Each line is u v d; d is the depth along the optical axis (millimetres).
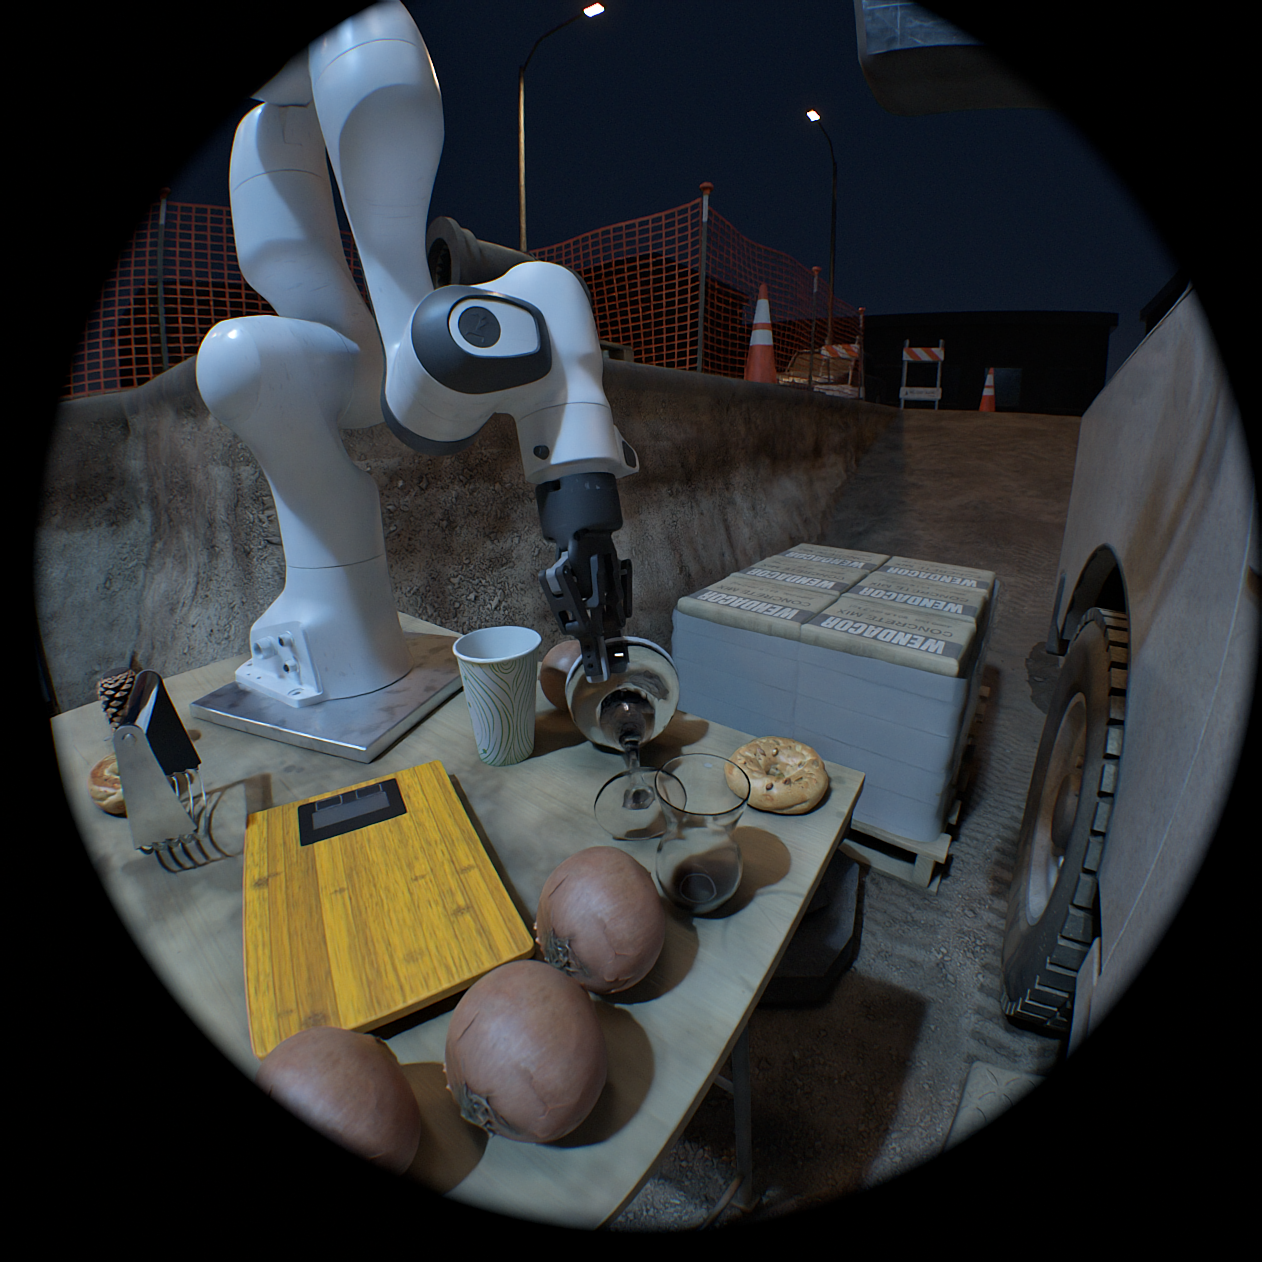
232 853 371
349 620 576
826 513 4360
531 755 514
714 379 2821
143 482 2081
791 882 367
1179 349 543
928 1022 974
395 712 553
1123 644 804
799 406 4004
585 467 459
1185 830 350
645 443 2359
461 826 390
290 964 270
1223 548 387
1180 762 412
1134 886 443
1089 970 501
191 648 1396
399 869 347
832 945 1065
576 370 452
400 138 393
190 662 1384
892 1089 852
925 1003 1016
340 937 292
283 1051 178
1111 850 553
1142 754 528
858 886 1337
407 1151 173
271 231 468
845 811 436
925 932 1188
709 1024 271
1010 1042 898
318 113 383
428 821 394
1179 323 536
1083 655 953
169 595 1775
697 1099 238
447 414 432
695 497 2730
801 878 370
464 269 1851
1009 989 884
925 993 1038
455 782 473
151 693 364
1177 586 508
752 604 1595
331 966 273
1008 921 1088
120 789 385
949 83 324
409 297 482
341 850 360
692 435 2690
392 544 1410
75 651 1985
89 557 2101
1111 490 932
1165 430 608
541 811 439
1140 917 389
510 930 306
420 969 277
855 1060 916
